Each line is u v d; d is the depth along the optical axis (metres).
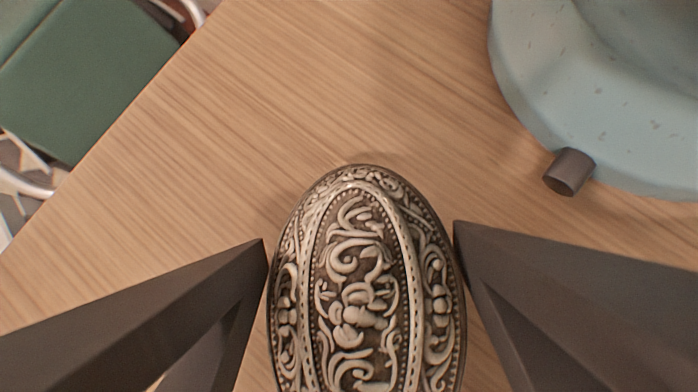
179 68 0.158
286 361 0.093
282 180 0.141
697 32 0.058
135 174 0.150
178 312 0.065
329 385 0.085
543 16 0.113
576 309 0.052
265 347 0.129
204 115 0.151
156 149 0.151
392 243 0.091
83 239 0.147
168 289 0.069
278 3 0.158
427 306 0.089
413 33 0.146
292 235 0.100
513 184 0.129
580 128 0.111
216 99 0.152
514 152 0.131
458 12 0.145
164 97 0.156
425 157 0.135
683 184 0.106
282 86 0.149
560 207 0.125
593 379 0.069
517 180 0.129
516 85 0.120
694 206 0.119
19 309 0.145
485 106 0.136
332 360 0.084
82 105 0.716
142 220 0.145
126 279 0.141
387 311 0.085
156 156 0.150
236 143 0.147
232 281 0.086
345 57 0.148
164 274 0.078
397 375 0.084
